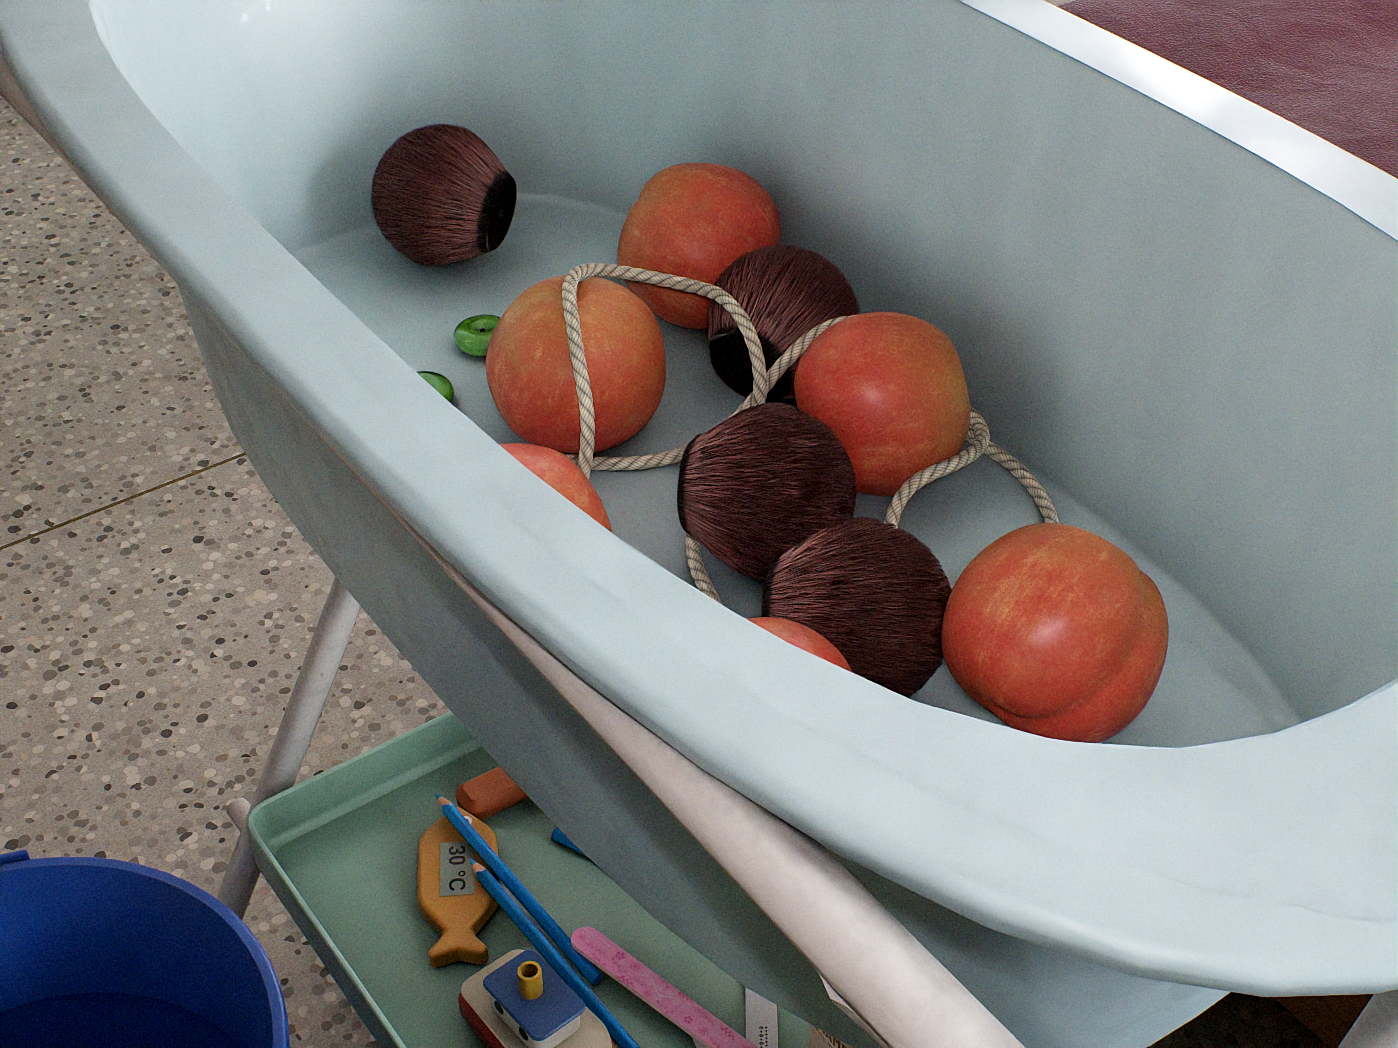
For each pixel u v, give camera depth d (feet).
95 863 3.429
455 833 3.868
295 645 5.159
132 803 4.692
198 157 2.941
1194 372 2.380
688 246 2.845
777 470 2.394
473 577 1.617
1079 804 1.385
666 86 3.105
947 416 2.541
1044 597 2.082
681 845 1.891
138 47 2.757
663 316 2.951
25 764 4.795
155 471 5.779
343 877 3.839
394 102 3.186
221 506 5.644
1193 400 2.395
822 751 1.426
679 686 1.482
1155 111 2.312
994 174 2.588
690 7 2.994
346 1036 4.149
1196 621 2.467
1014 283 2.624
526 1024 3.362
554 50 3.188
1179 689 2.374
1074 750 1.429
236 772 4.780
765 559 2.441
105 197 2.147
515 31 3.184
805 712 1.460
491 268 3.173
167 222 2.055
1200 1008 1.933
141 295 6.587
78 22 2.476
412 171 3.020
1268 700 2.349
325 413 1.777
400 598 2.264
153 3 2.803
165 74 2.841
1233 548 2.393
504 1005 3.395
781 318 2.694
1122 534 2.589
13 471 5.775
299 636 5.188
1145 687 2.125
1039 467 2.700
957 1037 1.274
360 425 1.756
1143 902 1.312
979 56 2.539
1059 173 2.483
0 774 4.766
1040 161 2.505
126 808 4.679
